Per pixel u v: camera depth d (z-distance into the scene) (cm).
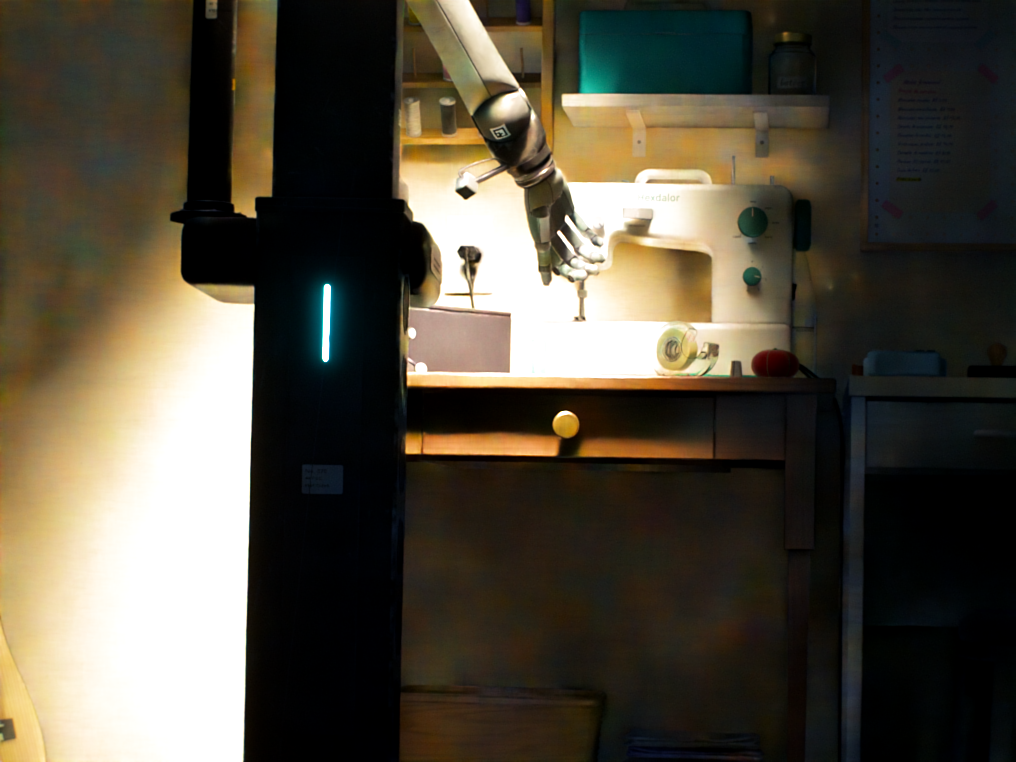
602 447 328.6
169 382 384.8
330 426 280.3
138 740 381.7
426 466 379.6
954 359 372.2
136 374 385.4
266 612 279.4
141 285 386.2
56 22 390.5
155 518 383.6
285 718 278.4
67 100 389.4
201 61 291.1
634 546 375.5
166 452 384.1
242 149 385.9
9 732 340.6
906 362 320.3
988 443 318.0
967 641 333.1
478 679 376.7
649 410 328.3
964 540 366.9
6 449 386.9
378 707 278.3
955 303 372.7
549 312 379.1
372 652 278.7
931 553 367.3
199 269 286.5
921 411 319.2
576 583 376.0
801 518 324.4
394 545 279.6
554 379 326.6
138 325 385.9
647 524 375.5
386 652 278.7
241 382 383.5
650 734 359.1
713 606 373.6
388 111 284.1
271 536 279.9
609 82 362.9
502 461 331.7
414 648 378.0
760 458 326.3
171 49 388.2
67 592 384.3
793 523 324.5
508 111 327.1
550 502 377.3
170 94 387.7
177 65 387.9
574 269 339.5
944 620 366.5
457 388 328.7
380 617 278.9
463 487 378.8
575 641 375.5
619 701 374.2
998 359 337.4
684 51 362.1
